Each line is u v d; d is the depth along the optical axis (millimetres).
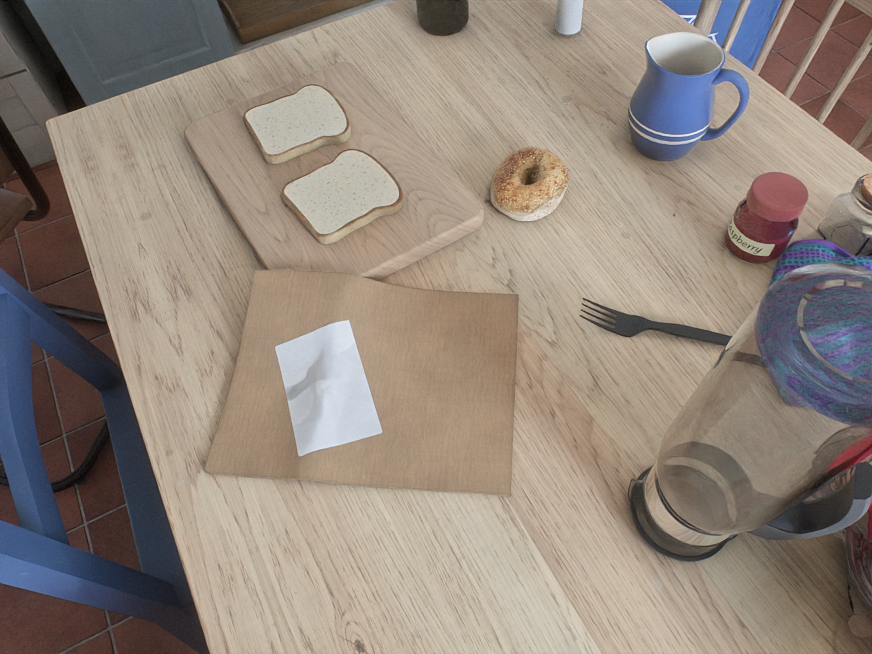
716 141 812
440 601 539
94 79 1898
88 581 680
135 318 706
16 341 800
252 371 657
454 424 619
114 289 728
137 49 1895
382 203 733
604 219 752
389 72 913
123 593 738
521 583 544
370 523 576
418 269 725
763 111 837
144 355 680
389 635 527
